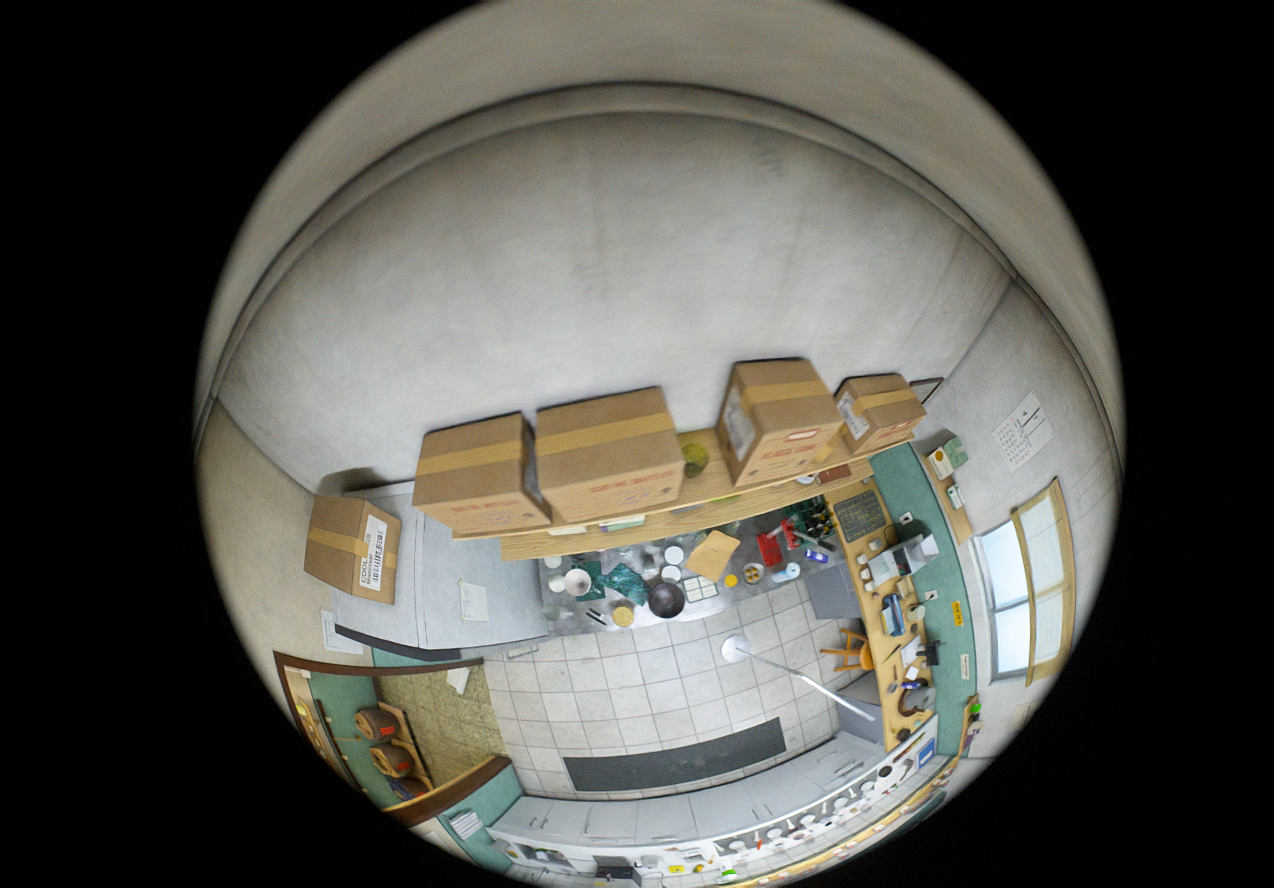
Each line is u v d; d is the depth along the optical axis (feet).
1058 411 1.160
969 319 2.332
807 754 3.884
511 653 6.057
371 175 0.452
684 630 6.771
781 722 4.971
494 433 2.137
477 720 4.521
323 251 0.601
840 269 1.709
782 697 5.460
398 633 1.669
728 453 2.833
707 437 3.124
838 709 4.725
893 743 2.238
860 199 1.197
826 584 6.143
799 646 6.317
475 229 1.060
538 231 1.198
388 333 1.303
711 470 2.913
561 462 2.017
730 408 2.598
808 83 0.317
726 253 1.544
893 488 5.540
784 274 1.722
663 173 1.076
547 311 1.631
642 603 4.703
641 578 4.948
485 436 2.119
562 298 1.586
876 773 1.705
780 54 0.185
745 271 1.673
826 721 4.721
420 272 1.109
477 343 1.654
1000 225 0.463
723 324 2.032
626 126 0.824
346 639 1.862
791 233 1.450
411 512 2.429
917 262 1.619
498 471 1.957
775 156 1.007
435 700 4.530
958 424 3.551
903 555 4.187
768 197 1.236
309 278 0.641
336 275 0.784
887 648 3.887
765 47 0.170
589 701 5.500
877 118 0.356
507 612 3.631
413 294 1.192
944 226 1.230
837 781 2.105
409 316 1.290
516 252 1.257
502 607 3.539
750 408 2.177
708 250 1.512
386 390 1.644
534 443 2.482
